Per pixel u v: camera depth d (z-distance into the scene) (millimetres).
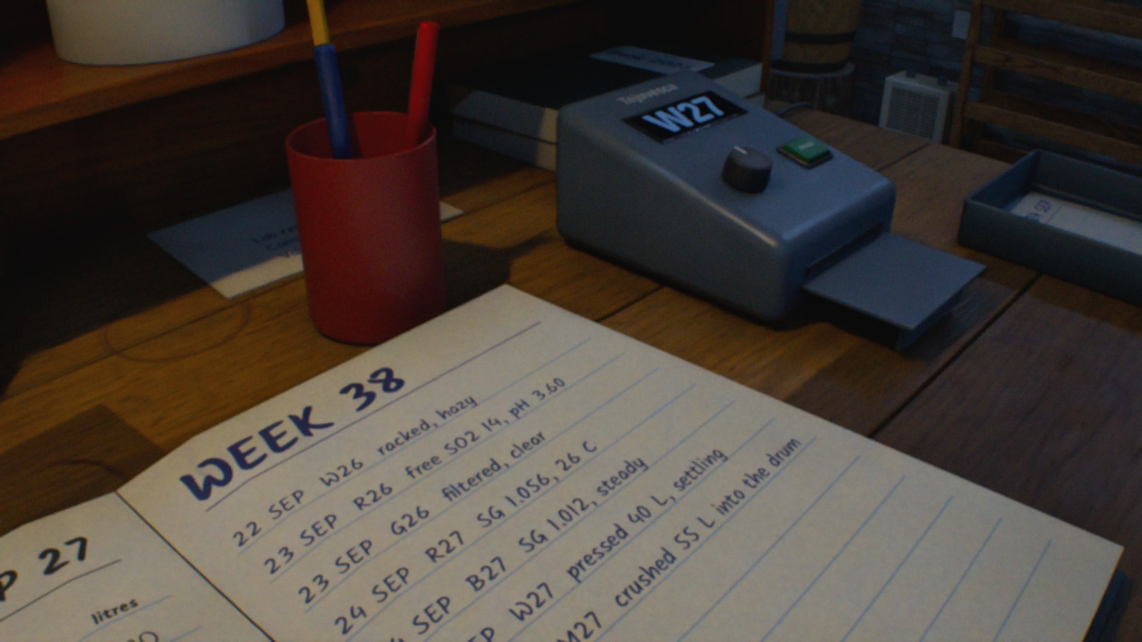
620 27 838
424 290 457
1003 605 286
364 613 285
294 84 620
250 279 515
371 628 280
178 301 496
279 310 489
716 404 385
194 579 299
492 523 320
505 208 605
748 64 743
